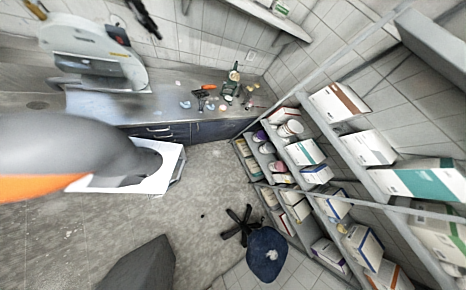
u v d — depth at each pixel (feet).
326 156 2.660
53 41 1.135
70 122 0.627
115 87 1.594
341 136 1.916
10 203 2.643
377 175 1.636
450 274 1.347
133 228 3.215
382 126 1.958
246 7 1.531
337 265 2.682
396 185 1.504
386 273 2.141
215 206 4.258
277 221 4.312
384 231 2.382
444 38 0.930
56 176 0.597
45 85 1.941
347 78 2.132
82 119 0.690
